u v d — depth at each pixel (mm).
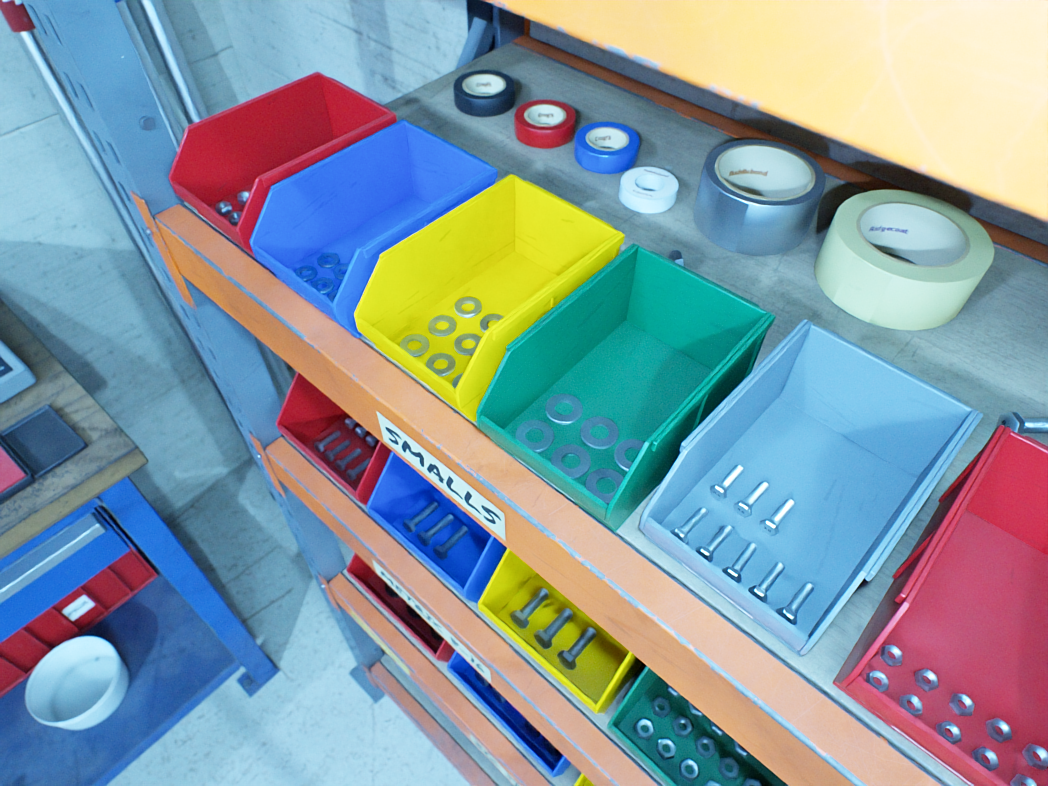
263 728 1612
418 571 804
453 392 455
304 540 1116
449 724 1487
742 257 602
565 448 467
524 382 465
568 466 460
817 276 581
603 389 502
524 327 470
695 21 179
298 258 588
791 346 435
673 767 673
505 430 479
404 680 1544
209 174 624
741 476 456
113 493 1039
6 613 1011
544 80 799
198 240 615
